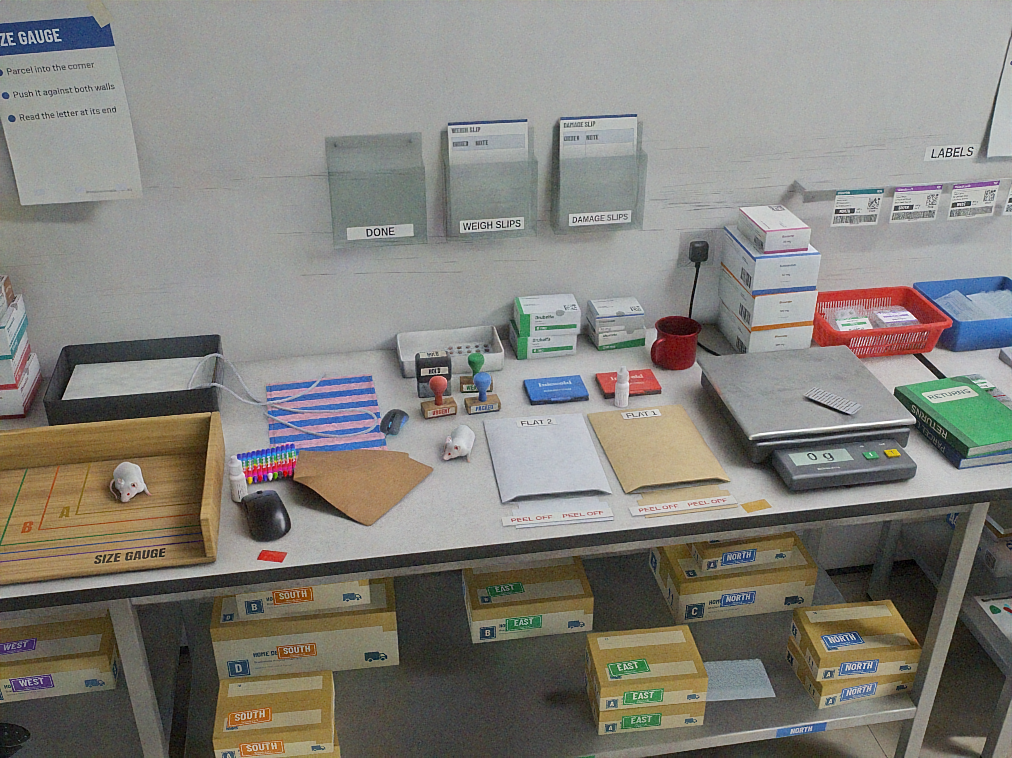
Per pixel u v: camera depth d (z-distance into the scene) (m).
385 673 2.131
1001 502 2.470
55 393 1.941
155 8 1.792
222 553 1.618
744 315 2.111
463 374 2.091
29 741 1.979
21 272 1.972
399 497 1.732
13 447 1.759
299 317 2.116
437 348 2.175
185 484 1.747
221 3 1.806
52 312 2.021
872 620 2.096
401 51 1.898
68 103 1.838
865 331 2.099
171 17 1.803
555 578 2.243
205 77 1.860
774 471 1.813
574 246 2.146
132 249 1.988
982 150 2.204
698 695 1.983
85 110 1.848
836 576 2.728
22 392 1.937
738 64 2.020
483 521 1.690
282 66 1.874
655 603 2.312
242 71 1.866
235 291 2.065
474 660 2.163
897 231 2.263
